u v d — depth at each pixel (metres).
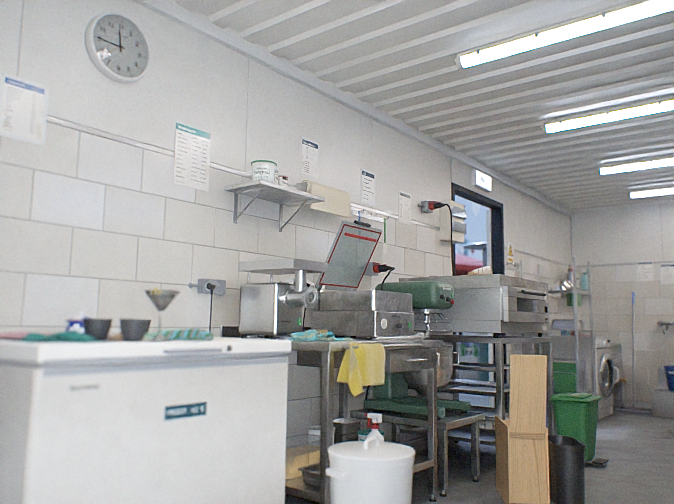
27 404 1.587
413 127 4.583
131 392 1.794
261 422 2.208
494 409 4.080
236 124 3.121
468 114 4.334
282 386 2.309
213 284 2.798
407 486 2.183
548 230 6.925
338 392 3.648
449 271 4.906
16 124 2.228
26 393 1.597
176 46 2.845
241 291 2.921
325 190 3.514
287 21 3.001
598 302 7.314
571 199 7.024
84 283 2.402
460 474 3.724
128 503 1.762
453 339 3.842
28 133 2.261
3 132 2.190
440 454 3.265
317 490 2.526
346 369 2.557
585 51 3.279
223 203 3.014
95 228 2.455
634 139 4.817
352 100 3.895
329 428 2.493
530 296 4.016
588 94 3.875
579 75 3.638
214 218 2.961
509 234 5.980
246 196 3.144
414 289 3.591
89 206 2.441
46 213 2.299
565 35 2.966
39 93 2.305
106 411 1.726
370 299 3.135
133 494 1.777
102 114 2.514
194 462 1.958
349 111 3.935
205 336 2.131
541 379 3.028
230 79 3.109
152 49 2.736
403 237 4.368
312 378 3.466
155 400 1.857
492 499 3.193
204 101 2.960
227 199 3.037
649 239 7.036
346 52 3.332
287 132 3.434
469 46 3.254
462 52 3.297
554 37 2.995
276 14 2.978
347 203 3.676
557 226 7.196
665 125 4.492
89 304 2.413
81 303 2.387
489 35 3.158
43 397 1.587
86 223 2.426
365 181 4.022
